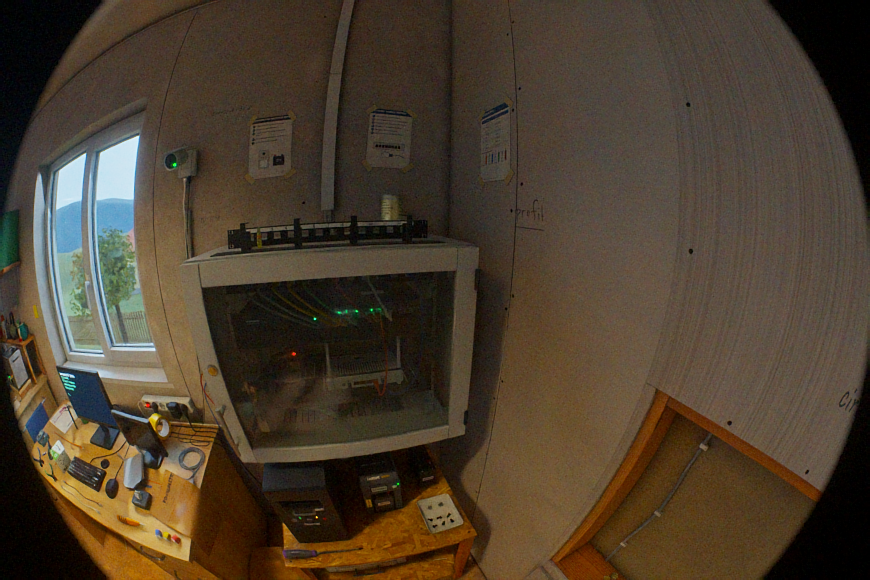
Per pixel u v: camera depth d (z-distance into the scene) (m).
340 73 0.722
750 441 0.144
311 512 0.540
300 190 0.813
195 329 0.409
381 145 0.864
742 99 0.125
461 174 0.889
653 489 0.375
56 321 0.421
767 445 0.113
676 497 0.310
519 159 0.604
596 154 0.400
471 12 0.657
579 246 0.472
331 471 0.744
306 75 0.704
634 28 0.230
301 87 0.712
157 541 0.228
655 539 0.309
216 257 0.422
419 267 0.543
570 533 0.437
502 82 0.606
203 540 0.363
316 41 0.669
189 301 0.394
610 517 0.465
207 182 0.682
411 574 0.770
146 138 0.517
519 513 0.643
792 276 0.117
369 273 0.512
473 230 0.849
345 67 0.741
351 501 0.786
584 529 0.414
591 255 0.447
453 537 0.663
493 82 0.642
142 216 0.593
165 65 0.439
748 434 0.152
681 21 0.144
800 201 0.090
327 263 0.480
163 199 0.621
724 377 0.211
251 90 0.648
